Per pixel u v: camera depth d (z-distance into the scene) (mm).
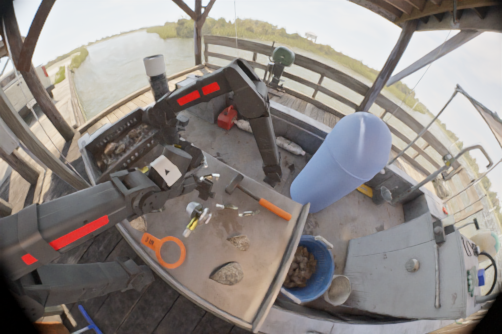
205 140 1687
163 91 1365
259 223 431
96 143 430
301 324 360
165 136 398
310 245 854
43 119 1116
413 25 849
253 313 232
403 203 1430
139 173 186
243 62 255
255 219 438
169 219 378
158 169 208
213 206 443
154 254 291
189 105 296
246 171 1492
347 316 516
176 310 522
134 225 300
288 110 1640
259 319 205
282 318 388
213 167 548
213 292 261
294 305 641
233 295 264
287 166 1629
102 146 465
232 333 478
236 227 410
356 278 687
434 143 1666
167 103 304
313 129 1573
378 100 2070
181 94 275
